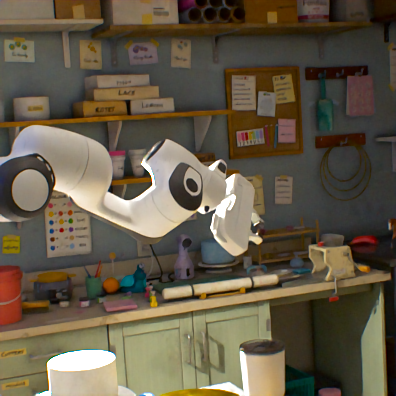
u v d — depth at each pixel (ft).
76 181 4.773
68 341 10.167
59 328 10.022
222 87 13.095
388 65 14.276
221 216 5.735
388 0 13.596
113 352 10.387
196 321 10.802
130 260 12.660
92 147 4.828
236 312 11.019
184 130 12.902
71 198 5.114
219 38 13.008
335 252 11.522
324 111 13.763
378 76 14.215
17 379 9.957
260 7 12.165
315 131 13.817
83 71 12.205
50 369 5.955
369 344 12.394
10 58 11.774
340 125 13.997
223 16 12.024
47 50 11.975
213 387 7.057
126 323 10.426
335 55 13.850
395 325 12.475
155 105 12.009
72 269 12.314
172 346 10.715
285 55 13.485
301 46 13.586
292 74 13.526
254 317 11.150
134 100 11.910
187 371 10.809
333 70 13.813
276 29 12.629
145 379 10.605
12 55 11.781
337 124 13.973
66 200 12.256
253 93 13.271
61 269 12.249
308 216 13.896
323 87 13.635
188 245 12.233
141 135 12.635
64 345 10.151
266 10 12.205
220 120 13.127
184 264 12.295
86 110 11.605
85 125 12.282
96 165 4.811
